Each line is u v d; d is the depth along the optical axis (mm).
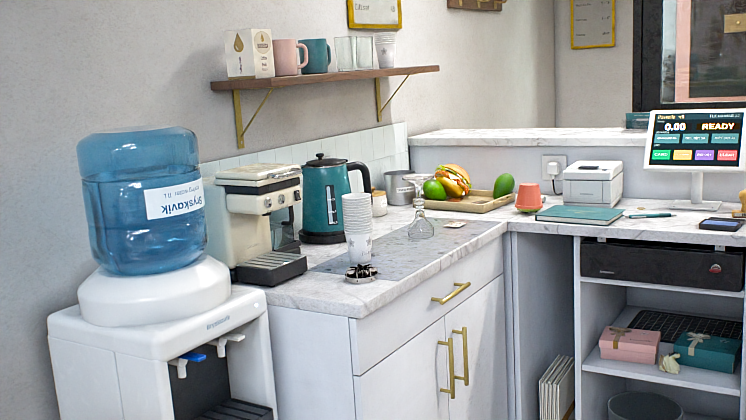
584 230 2012
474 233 1999
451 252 1823
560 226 2046
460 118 3107
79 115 1524
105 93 1576
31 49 1426
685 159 2080
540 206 2182
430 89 2860
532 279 2297
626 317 2485
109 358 1358
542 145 2435
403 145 2679
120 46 1603
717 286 1870
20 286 1432
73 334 1404
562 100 4156
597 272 2030
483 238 1987
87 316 1382
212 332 1395
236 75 1801
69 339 1415
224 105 1889
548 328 2461
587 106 4088
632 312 2528
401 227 2130
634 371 2068
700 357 2052
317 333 1545
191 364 1513
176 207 1369
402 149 2675
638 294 2579
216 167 1861
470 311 1974
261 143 2020
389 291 1565
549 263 2434
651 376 2035
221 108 1880
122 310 1338
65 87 1493
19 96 1410
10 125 1397
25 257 1437
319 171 1978
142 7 1649
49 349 1461
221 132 1884
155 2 1680
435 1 2857
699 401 2542
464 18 3090
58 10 1471
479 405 2062
